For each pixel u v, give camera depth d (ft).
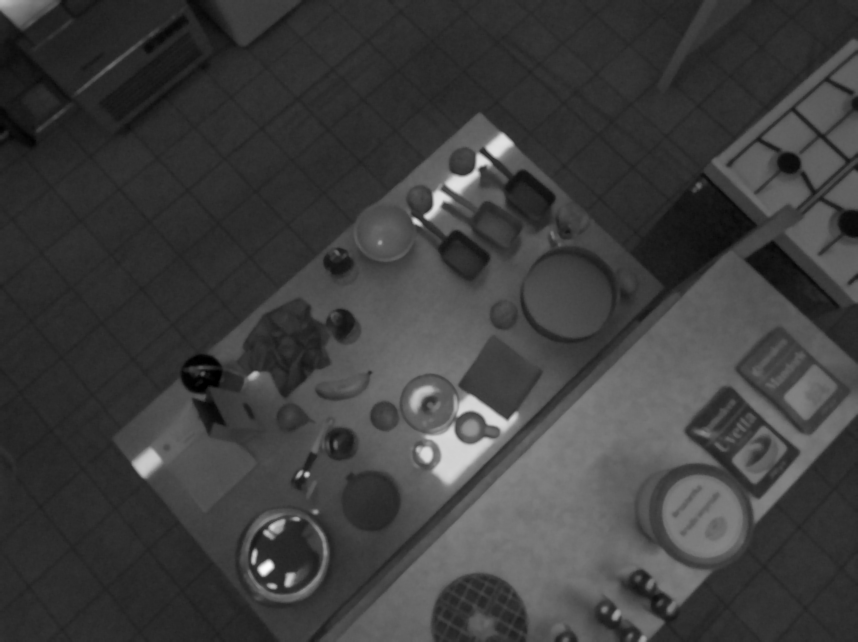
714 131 9.123
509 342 5.631
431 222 5.640
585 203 8.928
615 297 5.525
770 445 4.126
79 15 6.943
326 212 8.933
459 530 4.132
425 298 5.714
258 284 8.739
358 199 8.966
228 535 5.333
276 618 5.205
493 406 5.487
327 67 9.368
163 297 8.714
